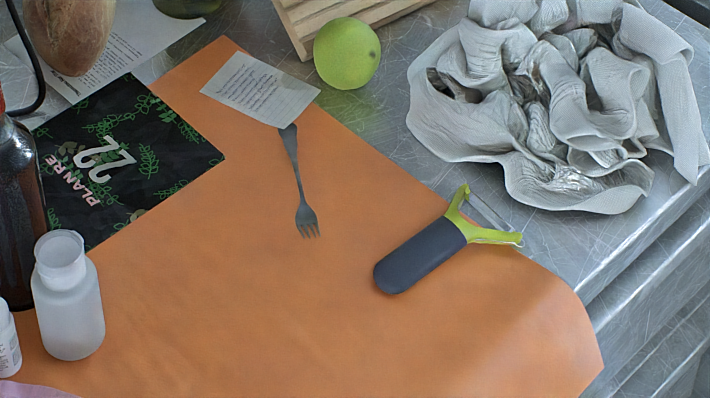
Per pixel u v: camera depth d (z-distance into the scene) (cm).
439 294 133.7
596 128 141.9
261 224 139.0
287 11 152.8
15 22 143.3
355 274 135.1
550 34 149.1
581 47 149.0
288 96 150.5
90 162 143.9
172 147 145.4
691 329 172.0
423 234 135.6
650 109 147.6
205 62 153.8
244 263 135.8
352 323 131.4
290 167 143.9
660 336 170.9
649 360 169.0
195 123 147.8
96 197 140.8
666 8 160.5
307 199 141.2
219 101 149.8
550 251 137.4
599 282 137.6
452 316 132.0
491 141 142.3
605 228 139.3
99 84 151.4
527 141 142.5
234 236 138.0
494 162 144.9
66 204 140.2
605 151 141.3
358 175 143.3
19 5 159.4
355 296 133.4
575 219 140.0
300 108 149.3
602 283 138.3
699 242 151.5
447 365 128.0
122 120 147.8
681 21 159.1
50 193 141.1
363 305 132.7
